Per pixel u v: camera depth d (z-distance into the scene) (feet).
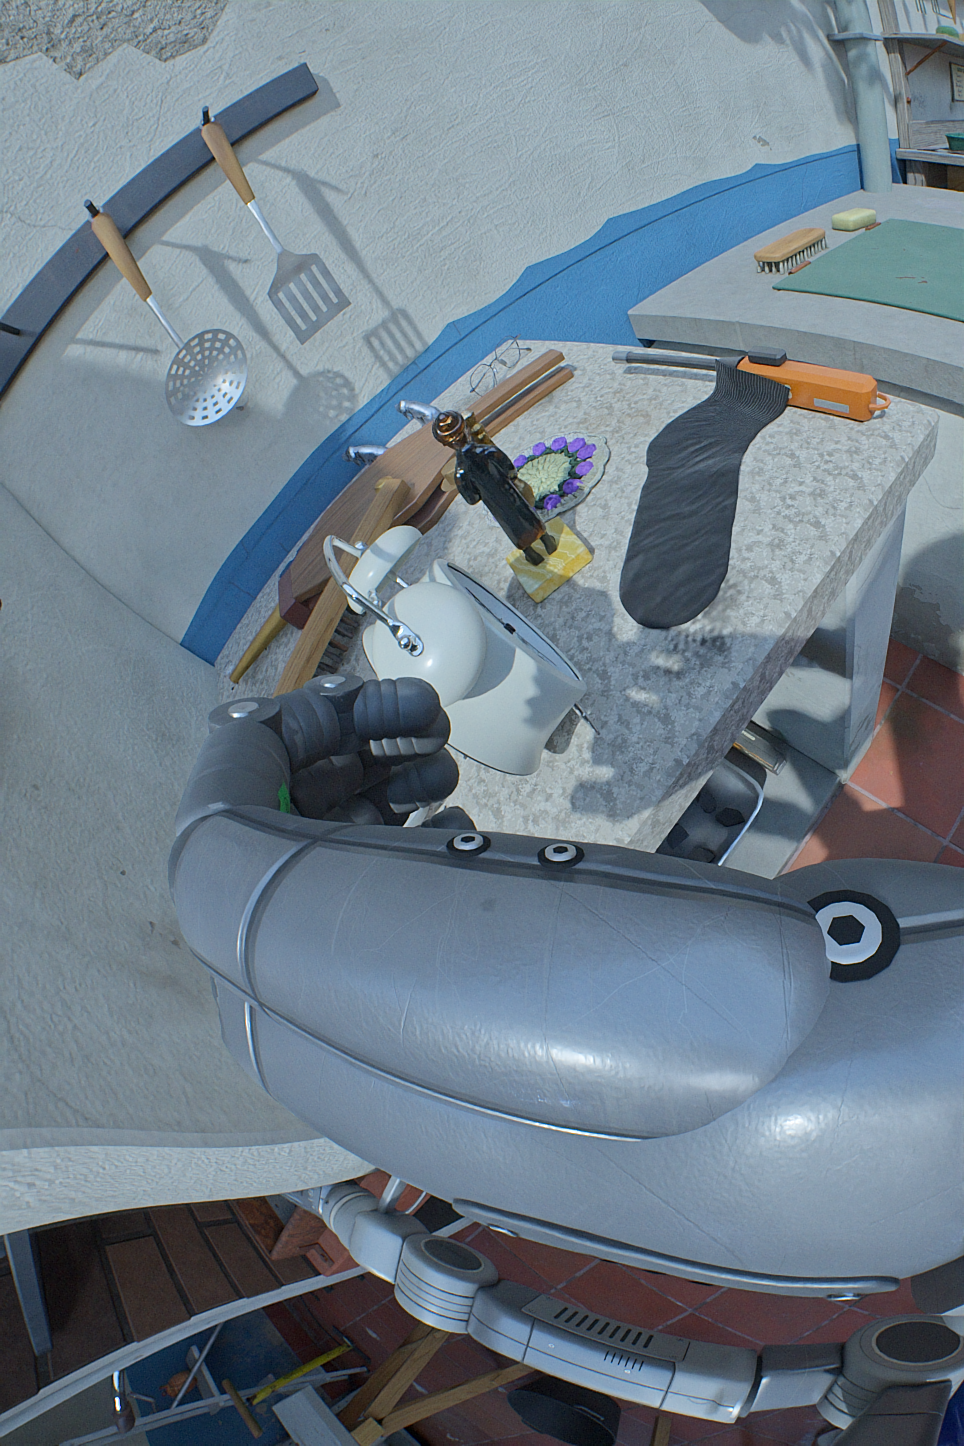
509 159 1.303
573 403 1.409
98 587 0.753
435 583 0.513
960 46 1.743
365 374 1.471
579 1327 0.339
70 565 0.582
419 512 1.255
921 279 1.902
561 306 2.020
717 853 3.057
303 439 1.390
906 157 3.068
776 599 0.904
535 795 0.825
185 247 0.466
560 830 0.787
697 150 1.917
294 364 1.194
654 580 0.970
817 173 2.662
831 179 2.802
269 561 1.487
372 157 0.859
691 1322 1.530
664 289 2.381
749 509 1.021
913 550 2.720
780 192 2.559
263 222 0.629
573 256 1.882
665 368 1.389
